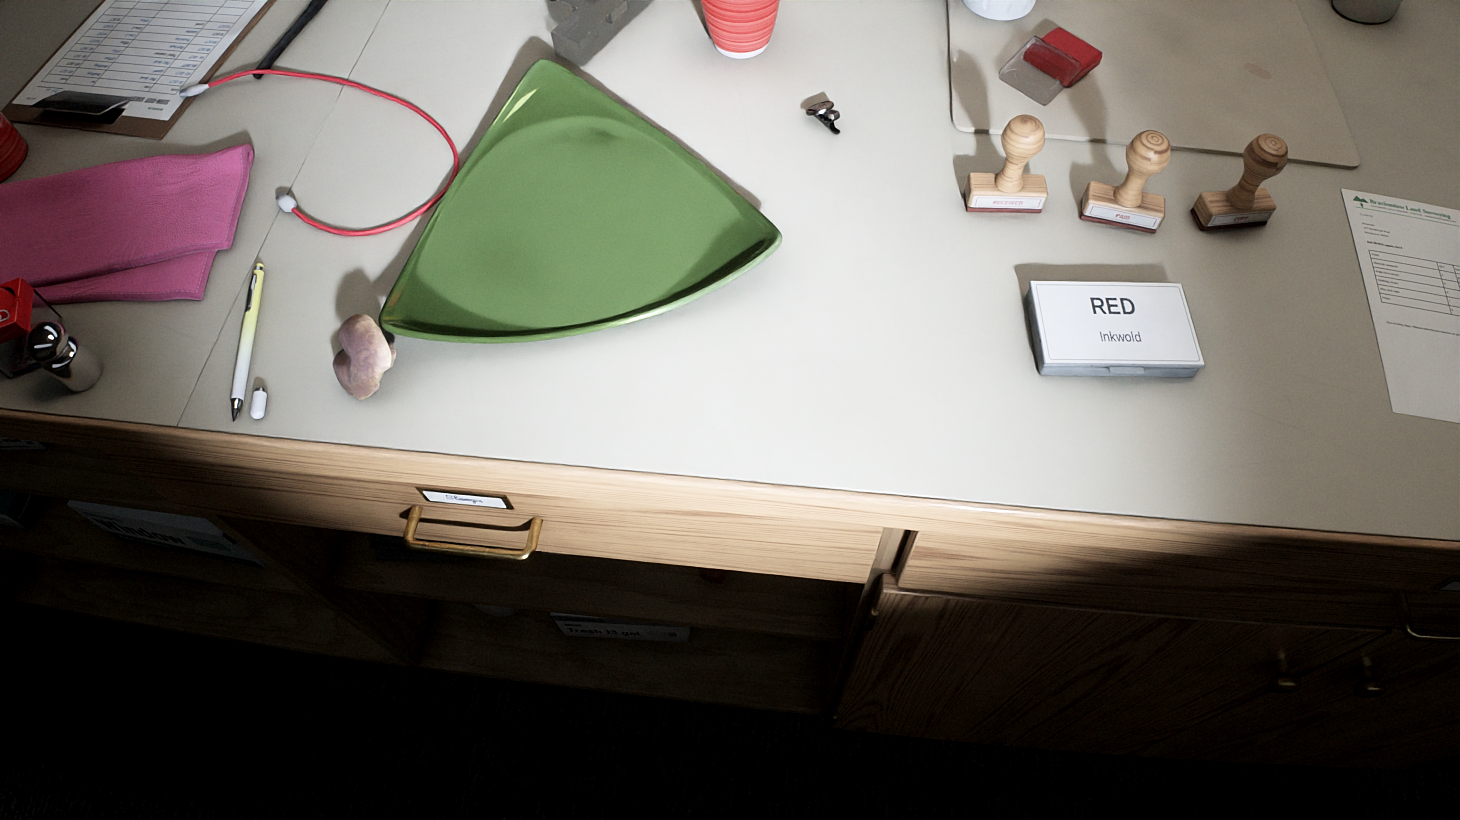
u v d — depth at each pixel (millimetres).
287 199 680
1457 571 543
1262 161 588
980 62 744
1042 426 570
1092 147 696
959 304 621
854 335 610
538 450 572
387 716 1423
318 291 645
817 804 1339
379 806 1351
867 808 1334
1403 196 665
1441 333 597
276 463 607
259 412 585
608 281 629
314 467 605
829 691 1199
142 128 747
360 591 1140
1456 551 518
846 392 587
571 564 1061
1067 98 719
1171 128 700
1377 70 744
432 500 665
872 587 781
